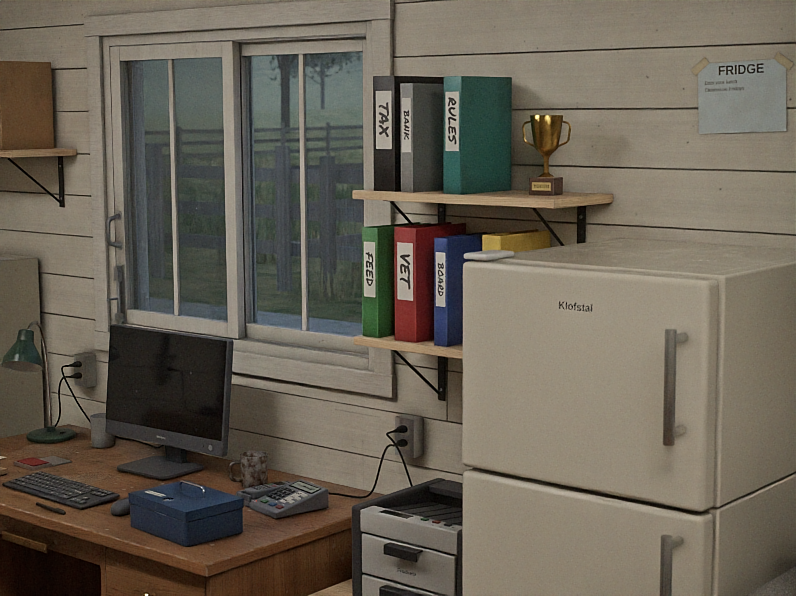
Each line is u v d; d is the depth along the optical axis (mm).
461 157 3430
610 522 2738
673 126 3323
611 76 3414
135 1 4505
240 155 4301
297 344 4243
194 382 4140
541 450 2826
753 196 3209
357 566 3476
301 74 4125
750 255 2956
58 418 4775
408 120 3523
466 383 2931
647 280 2632
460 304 3552
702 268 2722
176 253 4505
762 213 3199
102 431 4503
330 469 4158
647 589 2699
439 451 3882
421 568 3342
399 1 3812
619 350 2685
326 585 3717
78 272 4832
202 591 3416
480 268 2878
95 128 4668
